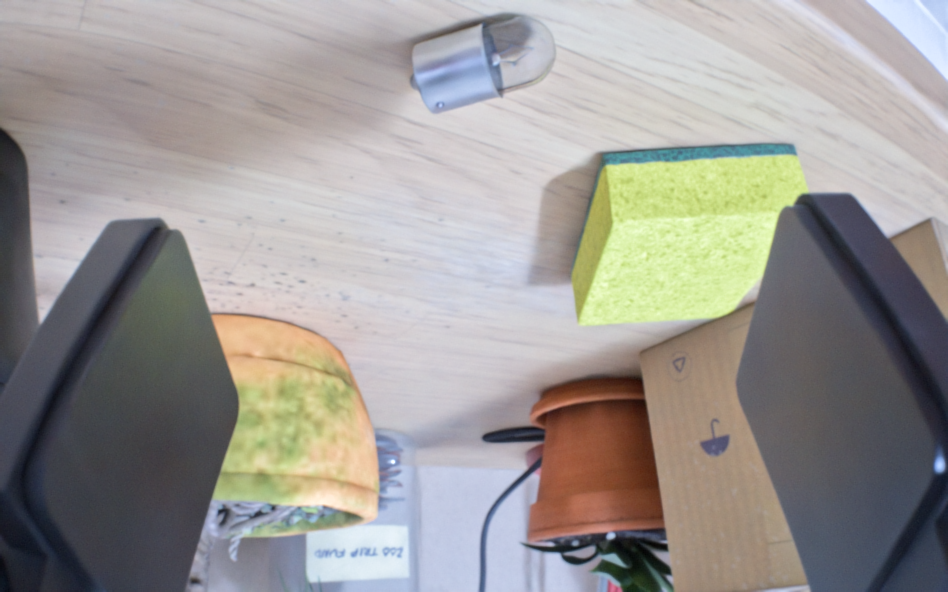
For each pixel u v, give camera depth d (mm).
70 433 53
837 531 65
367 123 183
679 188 195
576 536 403
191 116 175
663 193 195
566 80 172
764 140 201
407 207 224
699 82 175
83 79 157
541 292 297
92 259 68
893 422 55
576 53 163
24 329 156
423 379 408
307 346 307
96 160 188
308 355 303
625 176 197
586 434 417
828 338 67
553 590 727
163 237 73
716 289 239
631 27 156
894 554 54
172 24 145
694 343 348
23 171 176
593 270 223
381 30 153
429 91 149
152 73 159
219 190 208
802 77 175
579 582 747
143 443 66
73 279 66
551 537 414
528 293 297
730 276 229
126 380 64
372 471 324
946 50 341
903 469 53
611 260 213
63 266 246
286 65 161
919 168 217
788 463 77
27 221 174
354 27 151
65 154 184
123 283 67
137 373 66
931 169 218
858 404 61
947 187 229
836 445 65
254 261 253
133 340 65
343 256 254
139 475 65
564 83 173
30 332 160
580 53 163
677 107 185
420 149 195
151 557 66
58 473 51
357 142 190
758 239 207
